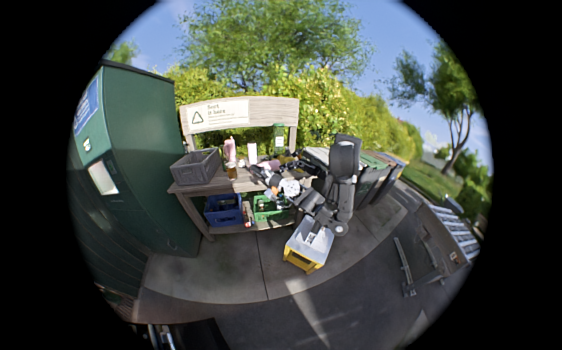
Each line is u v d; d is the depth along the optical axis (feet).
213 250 3.082
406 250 2.284
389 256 2.429
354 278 2.183
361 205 4.782
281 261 3.047
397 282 1.377
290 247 2.239
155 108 1.339
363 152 4.151
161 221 1.595
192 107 2.180
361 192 3.603
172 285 1.414
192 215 2.515
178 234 2.101
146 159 1.329
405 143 9.608
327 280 2.352
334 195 0.978
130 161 0.881
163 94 1.453
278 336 0.885
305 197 1.187
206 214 2.955
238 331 0.896
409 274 1.276
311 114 5.272
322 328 0.987
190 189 2.024
